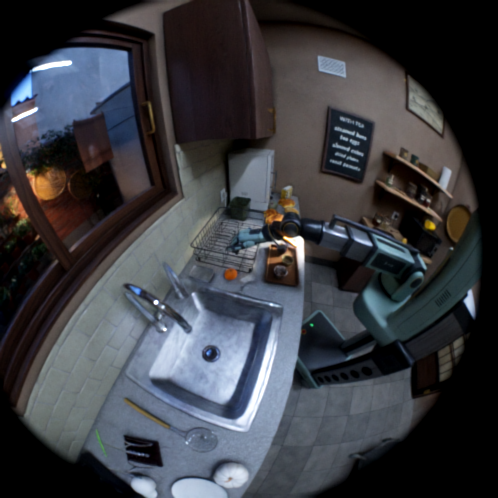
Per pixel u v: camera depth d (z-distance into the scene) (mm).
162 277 633
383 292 369
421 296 164
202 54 220
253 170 963
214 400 456
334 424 495
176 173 582
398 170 663
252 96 315
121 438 190
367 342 602
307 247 1747
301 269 736
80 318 276
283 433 578
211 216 1010
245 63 228
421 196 532
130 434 215
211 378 534
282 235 464
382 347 278
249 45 170
